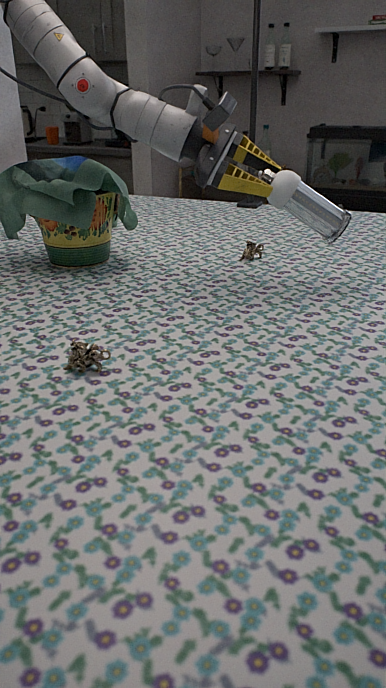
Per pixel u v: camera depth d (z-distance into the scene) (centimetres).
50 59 81.9
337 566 39.3
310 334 76.2
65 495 46.4
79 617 35.6
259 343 73.6
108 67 363.1
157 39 286.4
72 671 32.3
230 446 52.5
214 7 322.7
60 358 70.0
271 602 36.6
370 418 56.8
